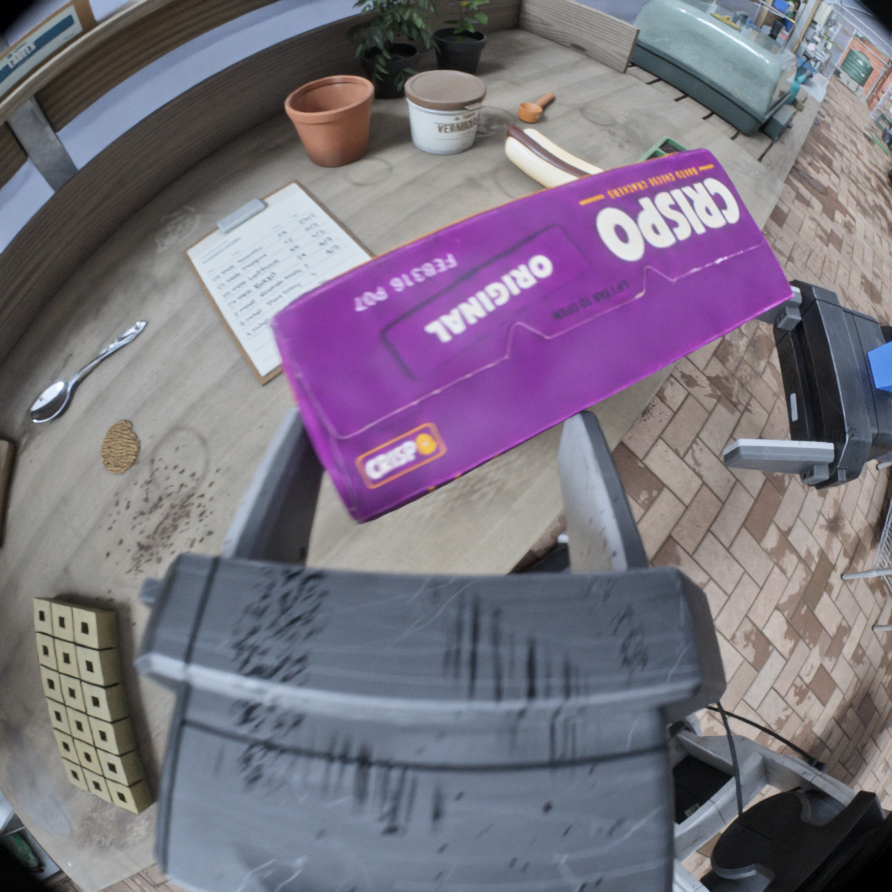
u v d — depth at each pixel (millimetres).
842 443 151
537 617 63
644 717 52
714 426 1325
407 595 67
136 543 346
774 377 1399
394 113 527
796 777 213
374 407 111
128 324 414
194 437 380
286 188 464
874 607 1132
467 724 54
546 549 1198
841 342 160
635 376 111
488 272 110
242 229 443
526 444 390
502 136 516
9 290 343
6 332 376
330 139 431
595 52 615
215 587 66
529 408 111
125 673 308
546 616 63
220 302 414
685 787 339
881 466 1277
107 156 353
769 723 1021
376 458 112
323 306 111
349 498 113
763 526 1231
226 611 63
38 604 283
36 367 395
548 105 552
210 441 380
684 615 61
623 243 110
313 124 402
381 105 534
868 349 159
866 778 837
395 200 468
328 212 456
